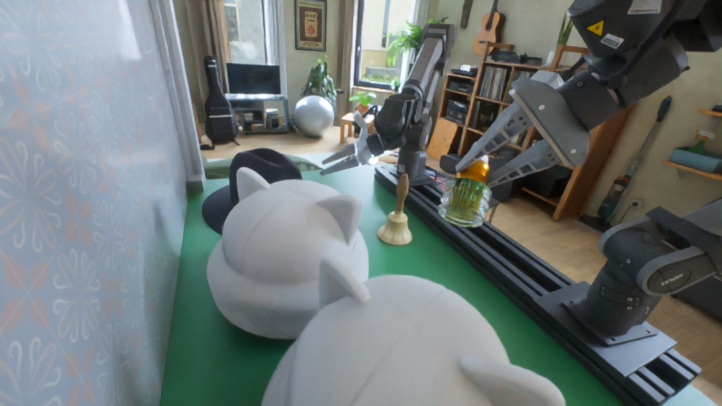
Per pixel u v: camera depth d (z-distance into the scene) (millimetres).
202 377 380
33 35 204
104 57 329
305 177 955
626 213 2590
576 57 2787
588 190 2759
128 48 426
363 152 669
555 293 502
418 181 880
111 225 286
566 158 355
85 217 239
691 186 2202
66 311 198
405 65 4829
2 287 149
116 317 269
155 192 463
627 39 257
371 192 895
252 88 4207
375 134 698
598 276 434
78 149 244
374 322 243
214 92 3669
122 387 262
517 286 522
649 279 364
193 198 781
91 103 280
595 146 2462
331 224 405
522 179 2877
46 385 170
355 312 254
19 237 165
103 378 232
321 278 298
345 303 274
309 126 4215
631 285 390
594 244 2440
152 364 344
